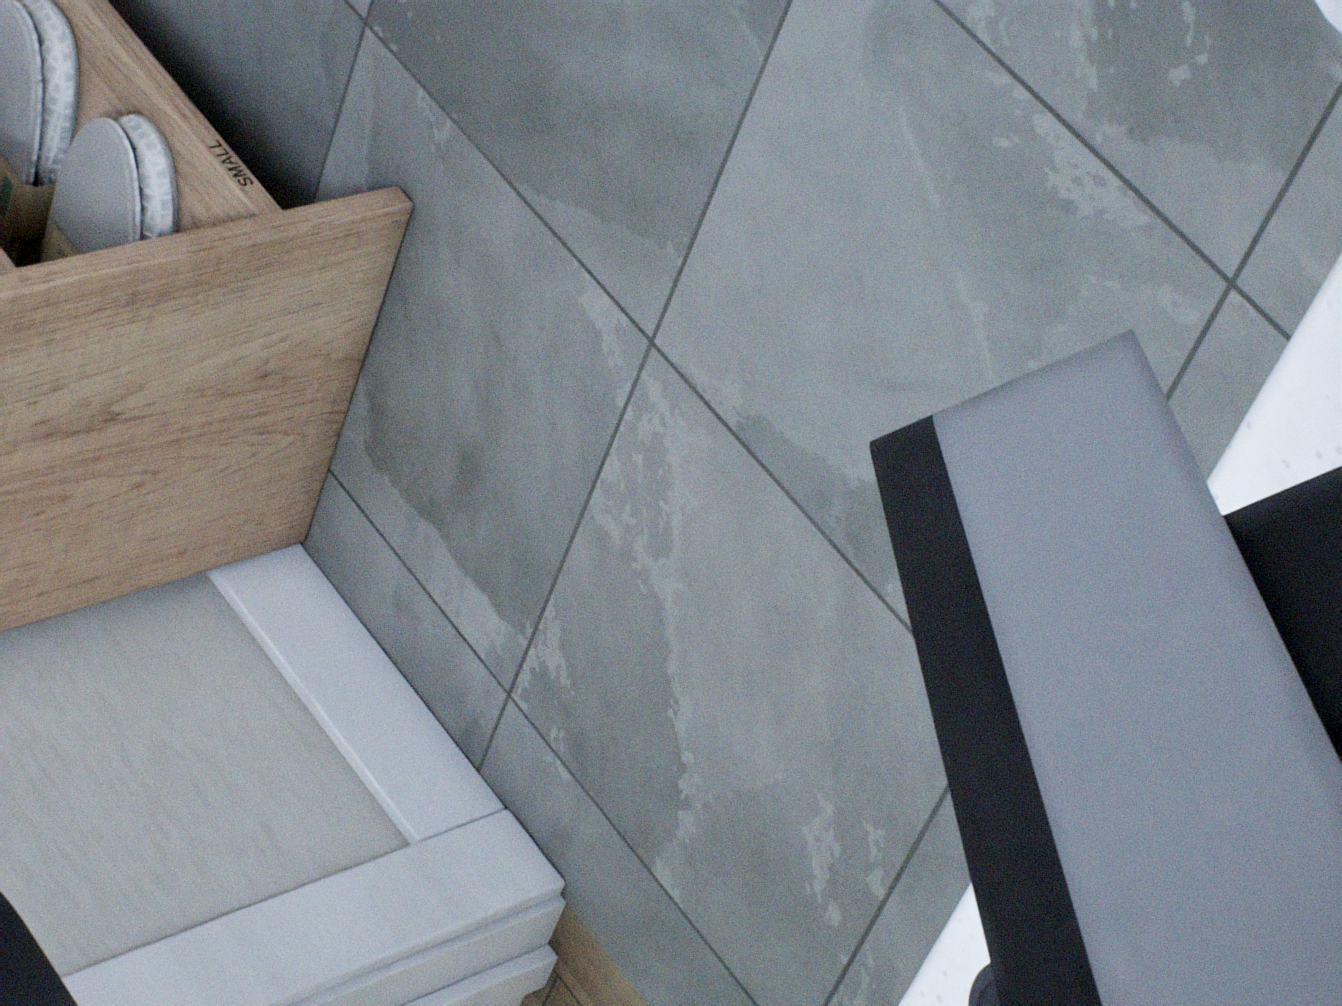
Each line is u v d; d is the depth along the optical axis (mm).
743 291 1648
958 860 1627
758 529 1687
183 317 1799
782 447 1655
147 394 1831
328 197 1932
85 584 1930
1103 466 65
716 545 1719
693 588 1744
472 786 1949
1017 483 66
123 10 2067
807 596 1669
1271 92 1344
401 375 1918
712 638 1742
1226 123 1367
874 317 1574
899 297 1556
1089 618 59
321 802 1917
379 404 1945
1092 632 59
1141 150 1409
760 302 1639
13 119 1949
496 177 1792
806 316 1614
